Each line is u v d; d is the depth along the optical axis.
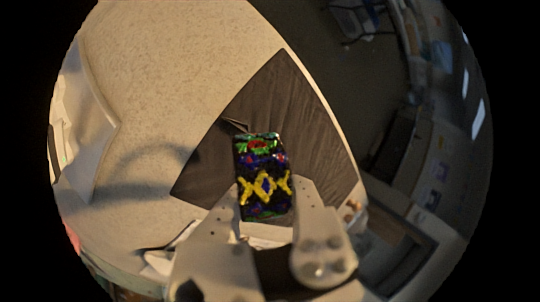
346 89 1.314
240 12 0.102
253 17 0.111
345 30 0.982
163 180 0.129
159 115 0.107
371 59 1.407
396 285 0.912
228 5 0.093
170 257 0.138
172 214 0.146
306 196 0.079
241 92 0.140
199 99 0.123
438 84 2.501
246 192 0.068
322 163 0.257
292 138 0.197
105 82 0.056
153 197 0.126
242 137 0.088
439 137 1.406
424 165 1.571
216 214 0.064
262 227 0.247
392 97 2.262
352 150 1.837
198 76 0.114
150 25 0.063
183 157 0.134
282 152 0.080
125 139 0.091
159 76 0.094
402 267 1.433
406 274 0.960
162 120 0.110
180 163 0.134
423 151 1.692
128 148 0.096
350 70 1.252
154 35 0.072
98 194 0.072
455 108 1.709
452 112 1.878
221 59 0.118
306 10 0.776
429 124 1.715
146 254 0.120
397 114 2.535
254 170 0.072
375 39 1.336
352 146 1.793
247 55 0.128
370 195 1.537
